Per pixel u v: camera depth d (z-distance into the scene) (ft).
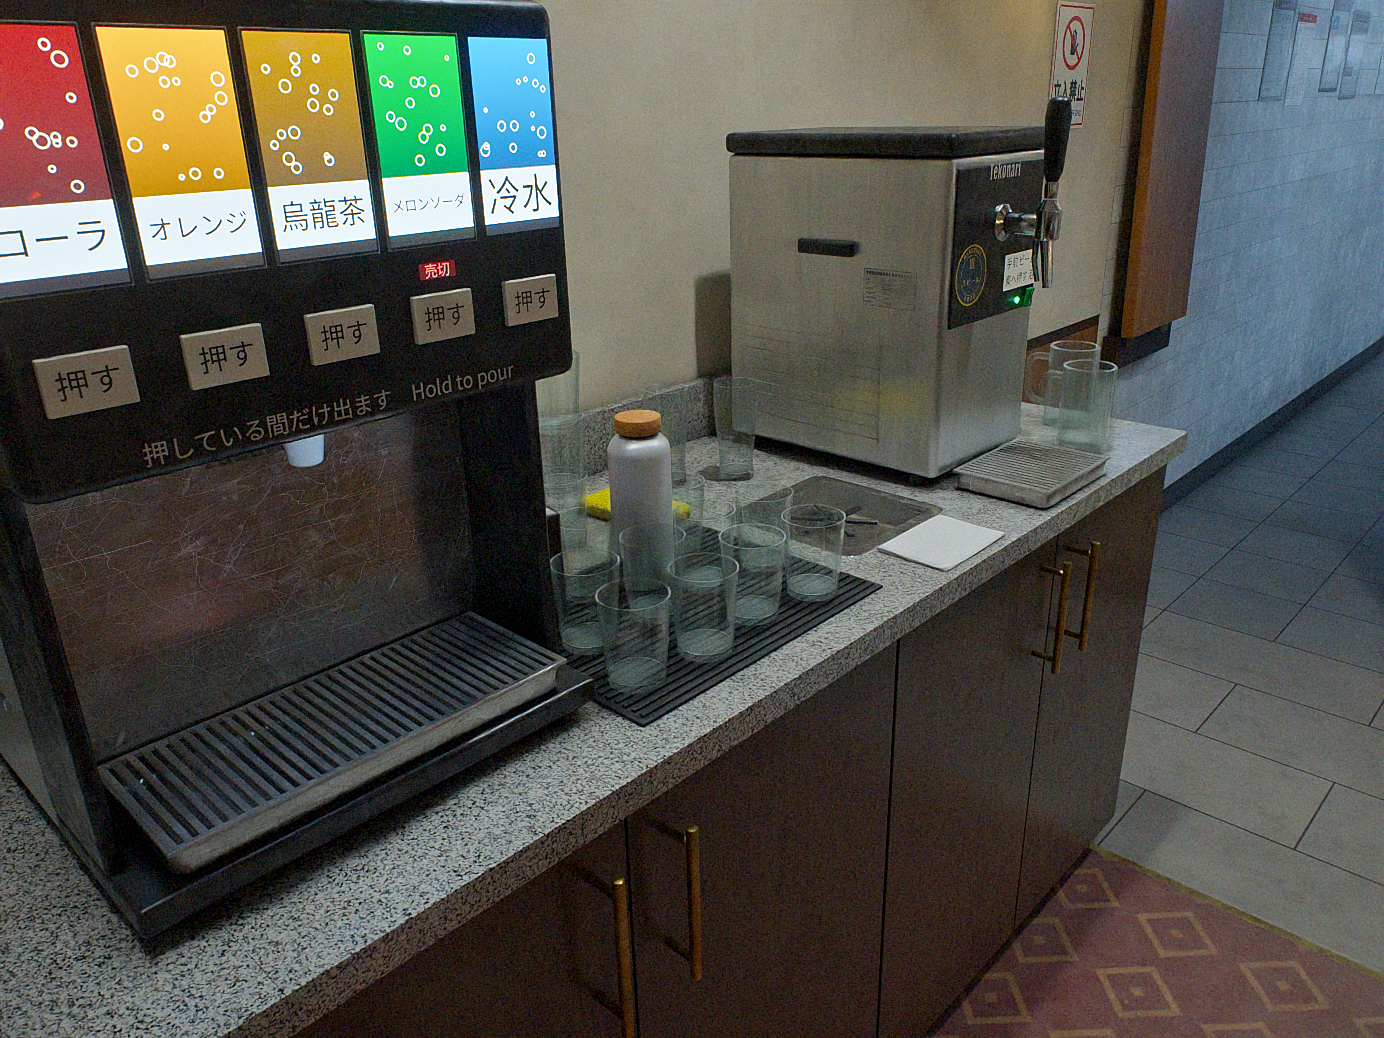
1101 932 6.332
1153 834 7.152
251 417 2.238
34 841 2.790
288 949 2.408
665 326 5.661
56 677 2.262
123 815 2.605
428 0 2.318
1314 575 10.858
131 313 2.017
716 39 5.434
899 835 4.555
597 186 5.092
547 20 2.548
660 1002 3.504
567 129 4.882
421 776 2.837
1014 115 7.821
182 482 2.711
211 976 2.338
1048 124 4.560
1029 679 5.228
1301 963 6.070
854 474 5.336
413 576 3.309
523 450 3.103
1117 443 5.698
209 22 1.995
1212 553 11.433
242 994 2.289
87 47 1.860
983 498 4.975
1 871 2.682
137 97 1.931
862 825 4.275
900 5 6.497
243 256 2.139
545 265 2.712
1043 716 5.495
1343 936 6.254
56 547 2.528
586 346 5.284
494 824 2.809
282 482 2.912
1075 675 5.704
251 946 2.420
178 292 2.070
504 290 2.625
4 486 2.044
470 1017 2.845
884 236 4.834
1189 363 11.992
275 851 2.558
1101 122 8.903
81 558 2.575
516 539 3.267
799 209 5.119
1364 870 6.774
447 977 2.745
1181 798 7.506
